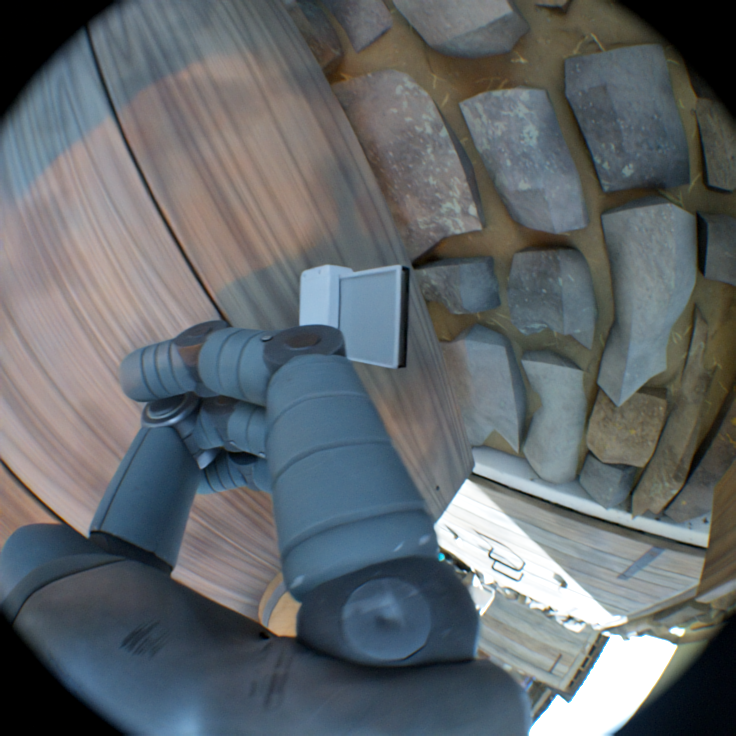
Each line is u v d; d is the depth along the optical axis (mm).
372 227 286
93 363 140
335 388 69
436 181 298
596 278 267
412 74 235
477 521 860
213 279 193
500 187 251
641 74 79
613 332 281
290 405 66
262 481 138
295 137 210
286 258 230
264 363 90
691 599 320
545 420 449
